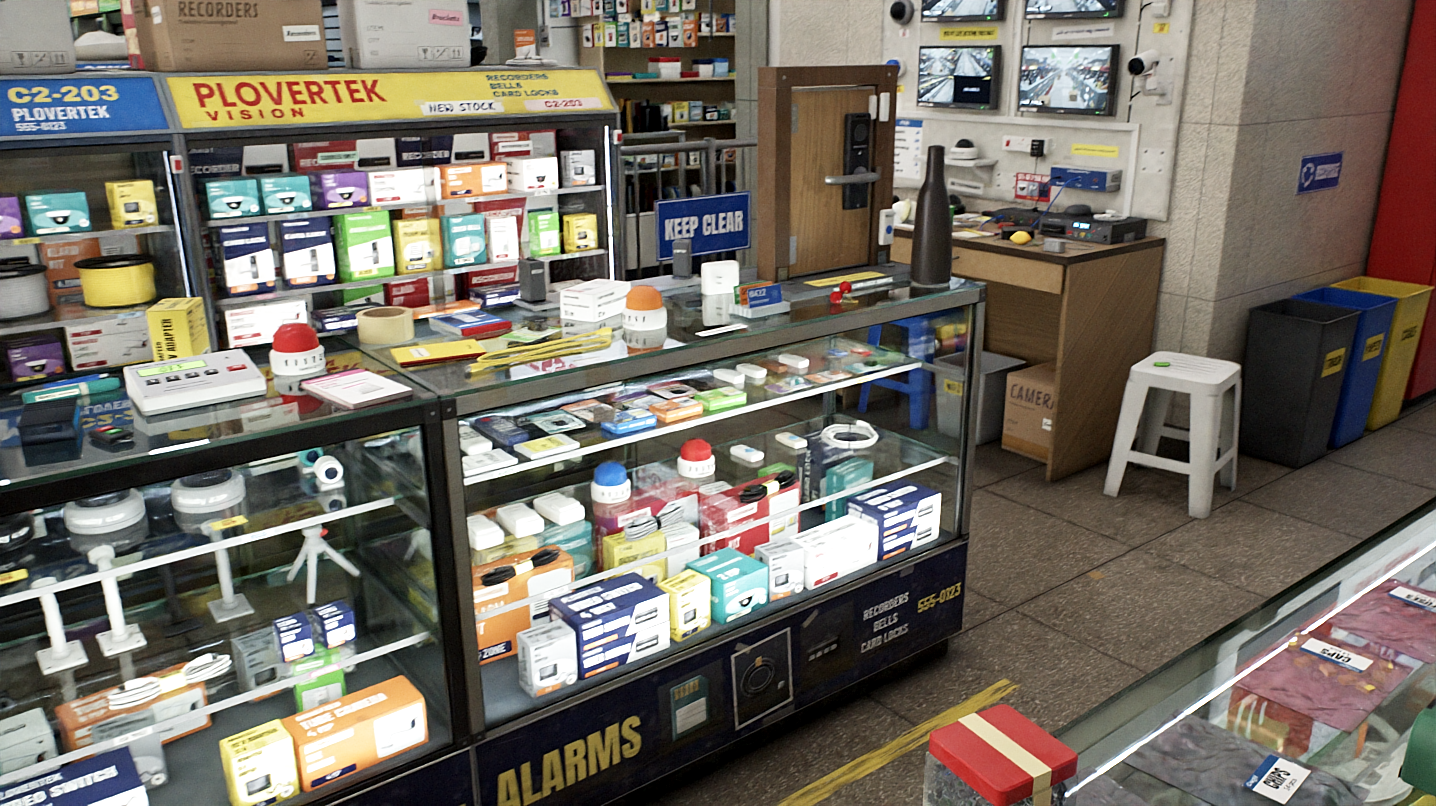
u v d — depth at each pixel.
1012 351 4.445
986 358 4.278
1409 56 4.189
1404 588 1.024
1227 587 3.033
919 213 2.351
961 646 2.742
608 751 2.040
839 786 2.225
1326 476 3.809
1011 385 3.997
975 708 2.483
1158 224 3.878
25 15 2.613
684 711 2.140
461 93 3.157
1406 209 4.303
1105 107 3.855
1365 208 4.352
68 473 1.358
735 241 4.650
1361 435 4.179
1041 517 3.490
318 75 2.946
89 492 1.377
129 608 1.449
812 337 2.108
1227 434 3.674
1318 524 3.428
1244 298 3.903
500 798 1.907
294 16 2.972
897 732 2.399
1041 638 2.777
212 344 2.842
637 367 1.864
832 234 2.418
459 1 3.220
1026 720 0.668
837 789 2.216
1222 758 0.791
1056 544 3.300
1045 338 4.302
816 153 2.330
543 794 1.967
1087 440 3.853
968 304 2.390
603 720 2.013
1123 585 3.047
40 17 2.638
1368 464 3.916
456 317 2.076
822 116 2.315
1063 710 2.475
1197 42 3.636
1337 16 3.820
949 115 4.482
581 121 3.355
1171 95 3.722
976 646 2.741
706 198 4.499
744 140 4.562
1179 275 3.853
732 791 2.212
